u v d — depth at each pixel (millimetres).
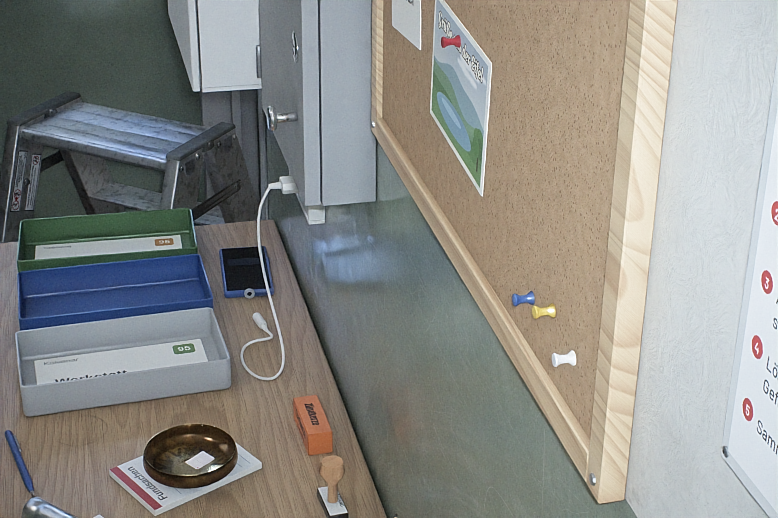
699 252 695
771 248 610
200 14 1698
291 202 2055
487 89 978
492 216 1002
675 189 716
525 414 1009
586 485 894
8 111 3269
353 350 1669
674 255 725
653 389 770
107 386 1722
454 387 1206
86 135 2807
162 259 2010
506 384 1050
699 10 669
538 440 985
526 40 890
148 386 1739
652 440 778
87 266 1985
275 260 2105
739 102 638
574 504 921
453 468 1237
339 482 1599
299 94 1404
